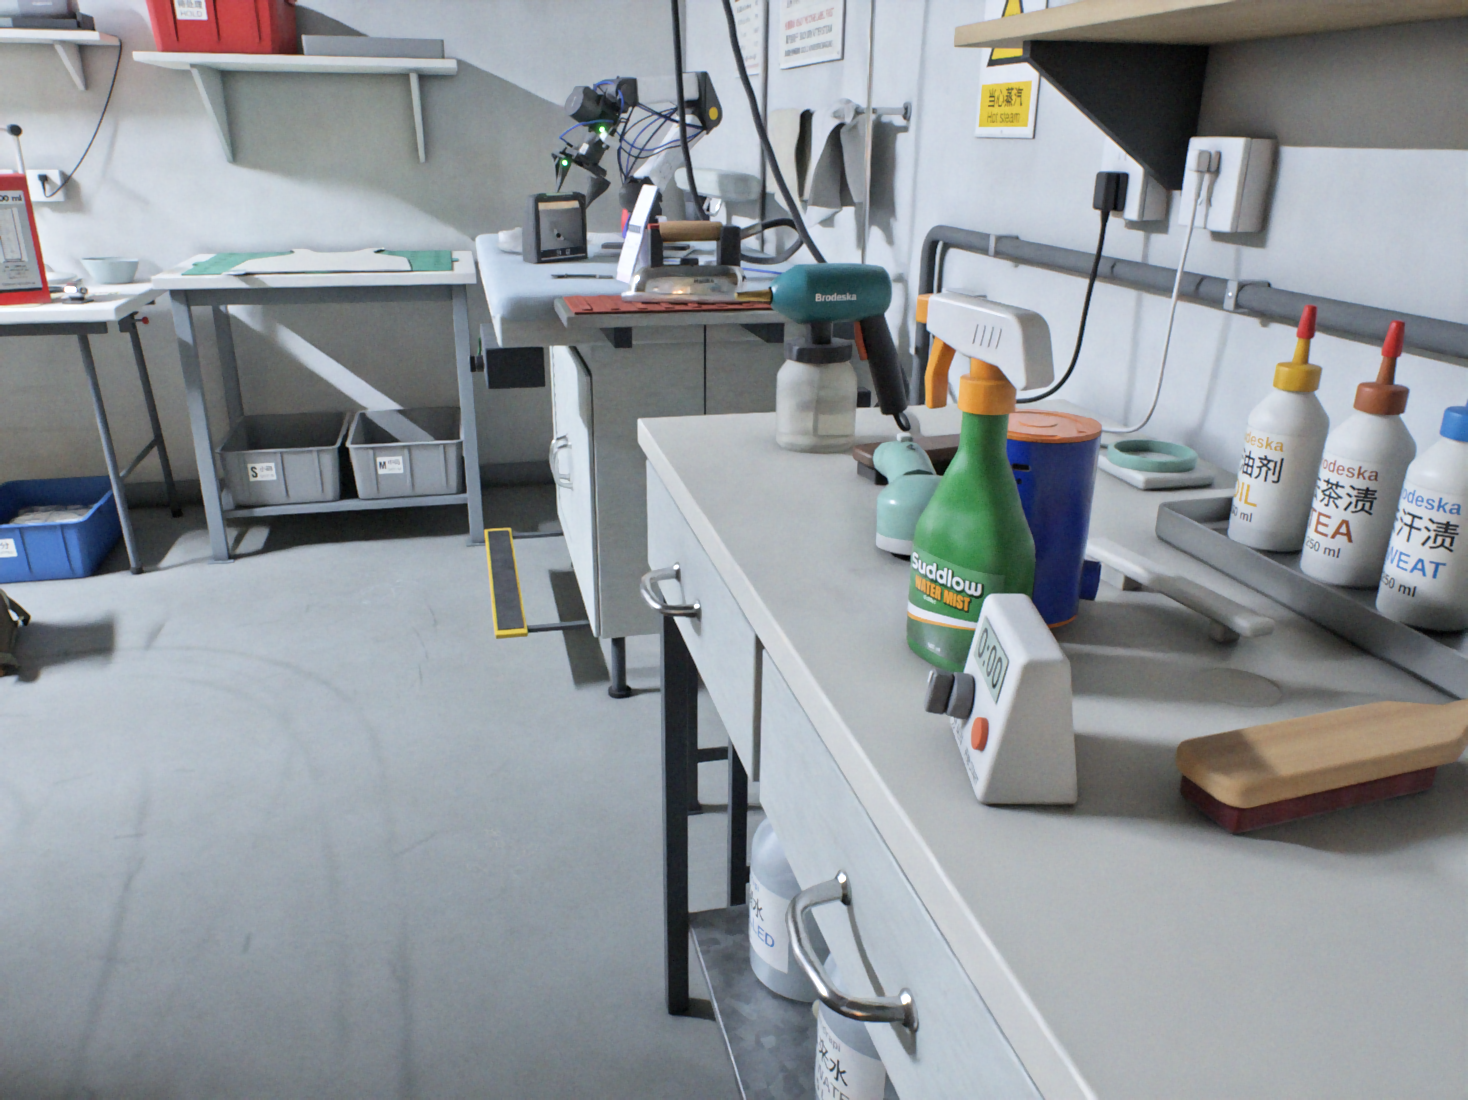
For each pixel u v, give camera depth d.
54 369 3.455
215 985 1.619
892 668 0.699
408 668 2.578
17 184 2.721
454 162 3.512
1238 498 0.899
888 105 1.967
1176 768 0.591
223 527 3.167
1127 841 0.530
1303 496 0.870
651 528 1.275
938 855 0.518
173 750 2.228
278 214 3.448
